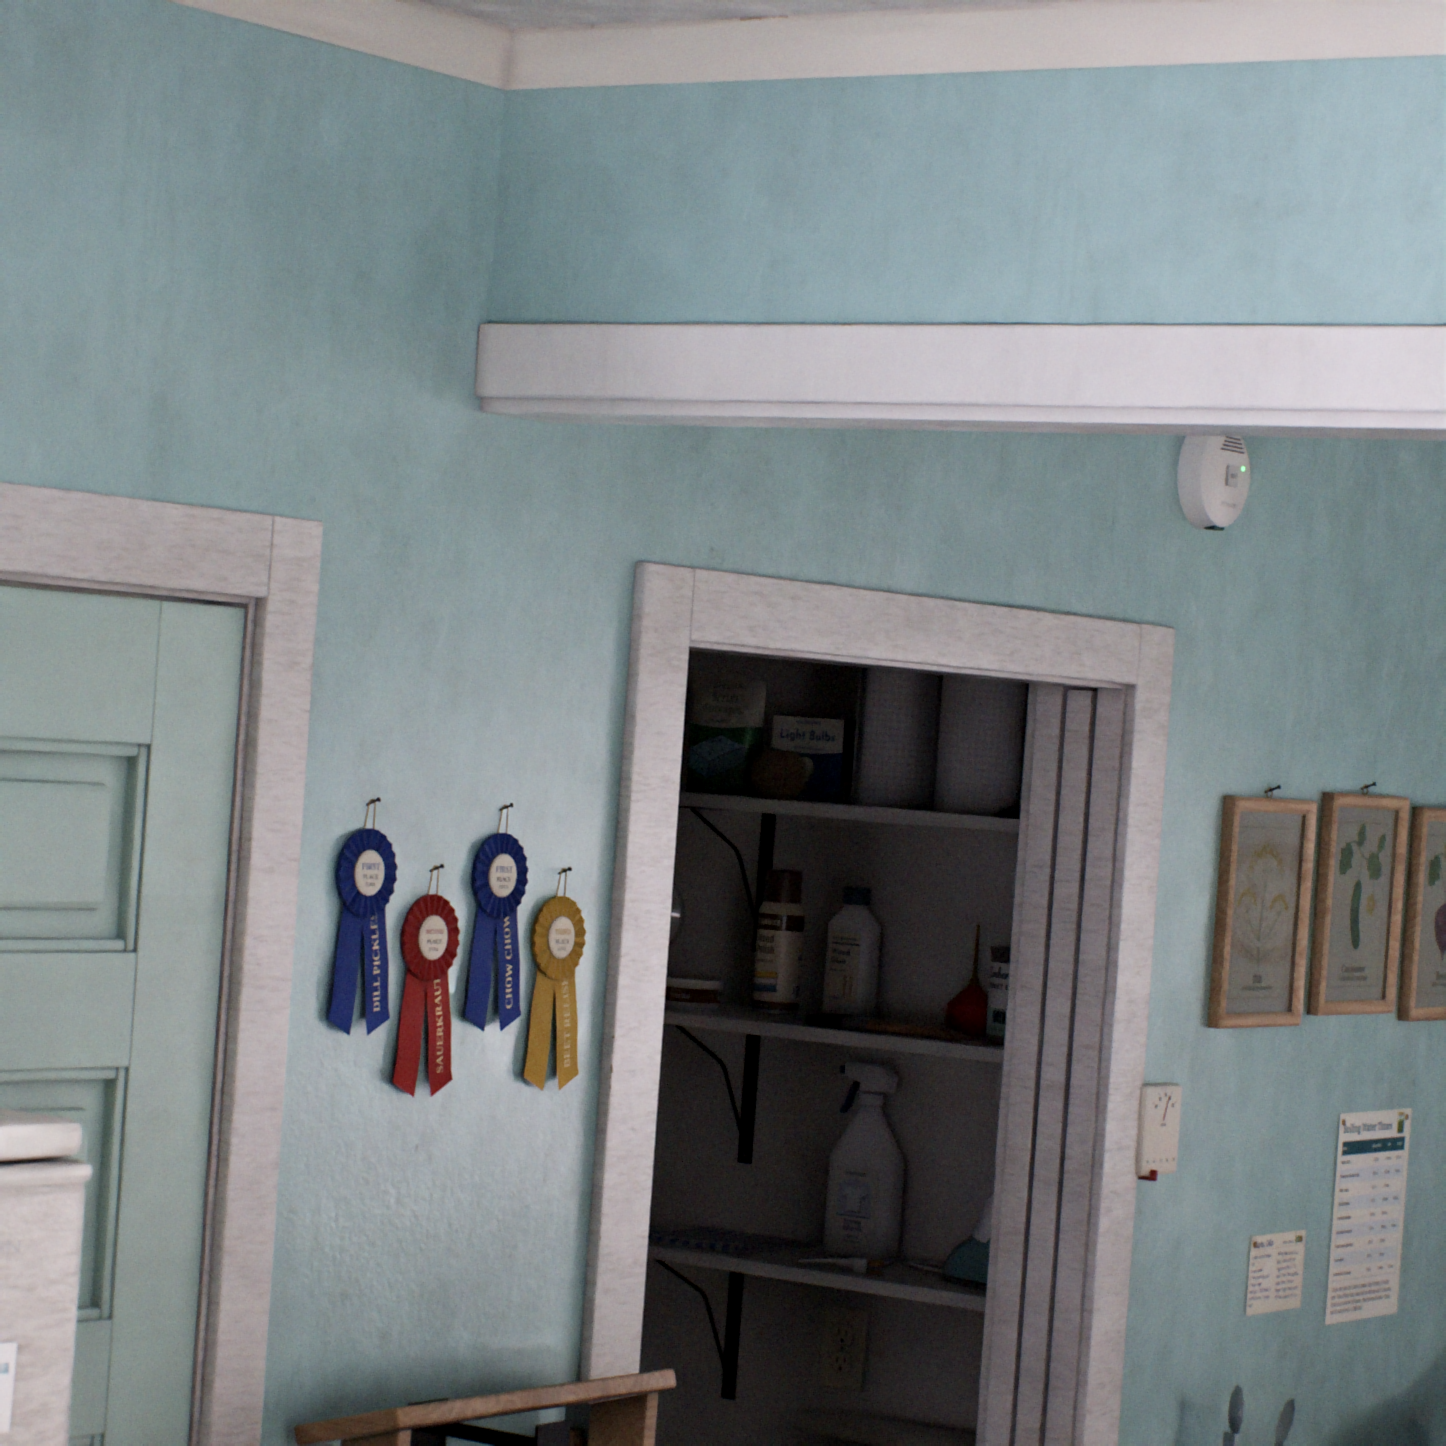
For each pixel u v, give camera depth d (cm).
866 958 582.2
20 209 349.2
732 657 605.1
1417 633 568.4
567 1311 420.3
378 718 390.9
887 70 375.1
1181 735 516.3
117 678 362.3
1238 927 529.7
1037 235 366.2
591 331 391.6
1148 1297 518.0
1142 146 360.5
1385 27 346.3
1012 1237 509.9
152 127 361.5
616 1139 422.6
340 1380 392.0
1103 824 504.8
